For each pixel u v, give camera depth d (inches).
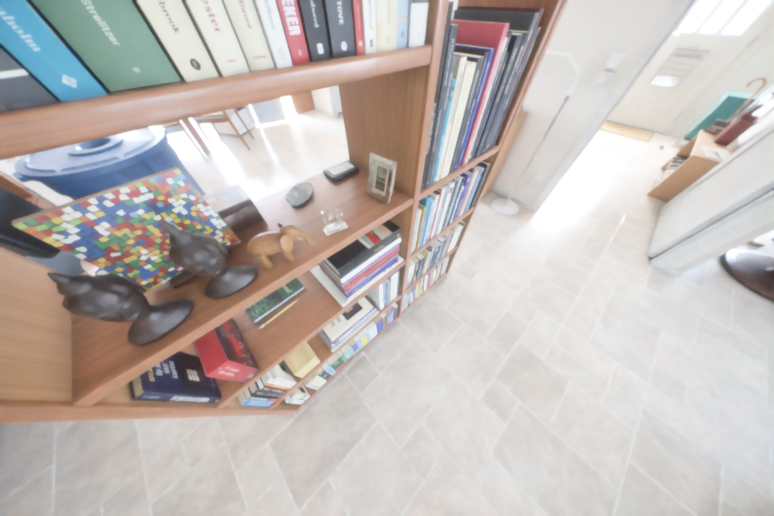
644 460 40.13
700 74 113.48
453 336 54.71
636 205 88.20
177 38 7.62
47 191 75.74
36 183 73.65
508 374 49.23
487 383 48.10
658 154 115.94
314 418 44.21
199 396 20.37
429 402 45.89
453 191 32.47
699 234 58.29
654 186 95.03
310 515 35.98
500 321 57.17
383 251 28.49
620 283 64.55
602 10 49.82
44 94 6.63
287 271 18.24
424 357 51.57
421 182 23.63
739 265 66.56
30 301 14.04
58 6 6.01
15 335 12.21
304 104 155.37
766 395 46.56
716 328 55.85
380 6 11.22
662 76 119.34
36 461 40.22
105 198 12.35
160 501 37.01
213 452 40.96
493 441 41.88
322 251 19.64
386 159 21.05
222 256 14.87
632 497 37.19
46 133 6.76
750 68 103.38
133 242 14.33
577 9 52.25
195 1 7.35
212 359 19.98
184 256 13.05
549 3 21.87
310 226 21.76
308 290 31.64
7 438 42.31
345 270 24.69
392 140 22.03
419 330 55.69
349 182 26.81
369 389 47.42
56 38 6.25
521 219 82.91
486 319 57.53
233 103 9.34
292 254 18.53
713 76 111.03
